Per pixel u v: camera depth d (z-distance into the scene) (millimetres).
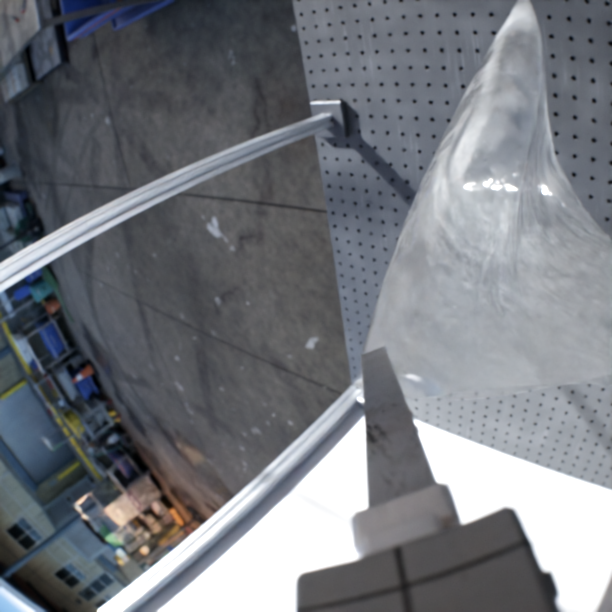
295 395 3080
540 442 738
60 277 6063
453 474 802
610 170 459
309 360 2755
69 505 10654
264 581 664
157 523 9925
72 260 5172
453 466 818
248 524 774
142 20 2193
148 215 3206
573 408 657
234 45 1893
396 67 595
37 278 7071
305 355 2755
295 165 2049
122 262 3989
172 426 5669
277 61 1798
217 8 1829
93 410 7451
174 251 3195
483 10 459
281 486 845
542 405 700
